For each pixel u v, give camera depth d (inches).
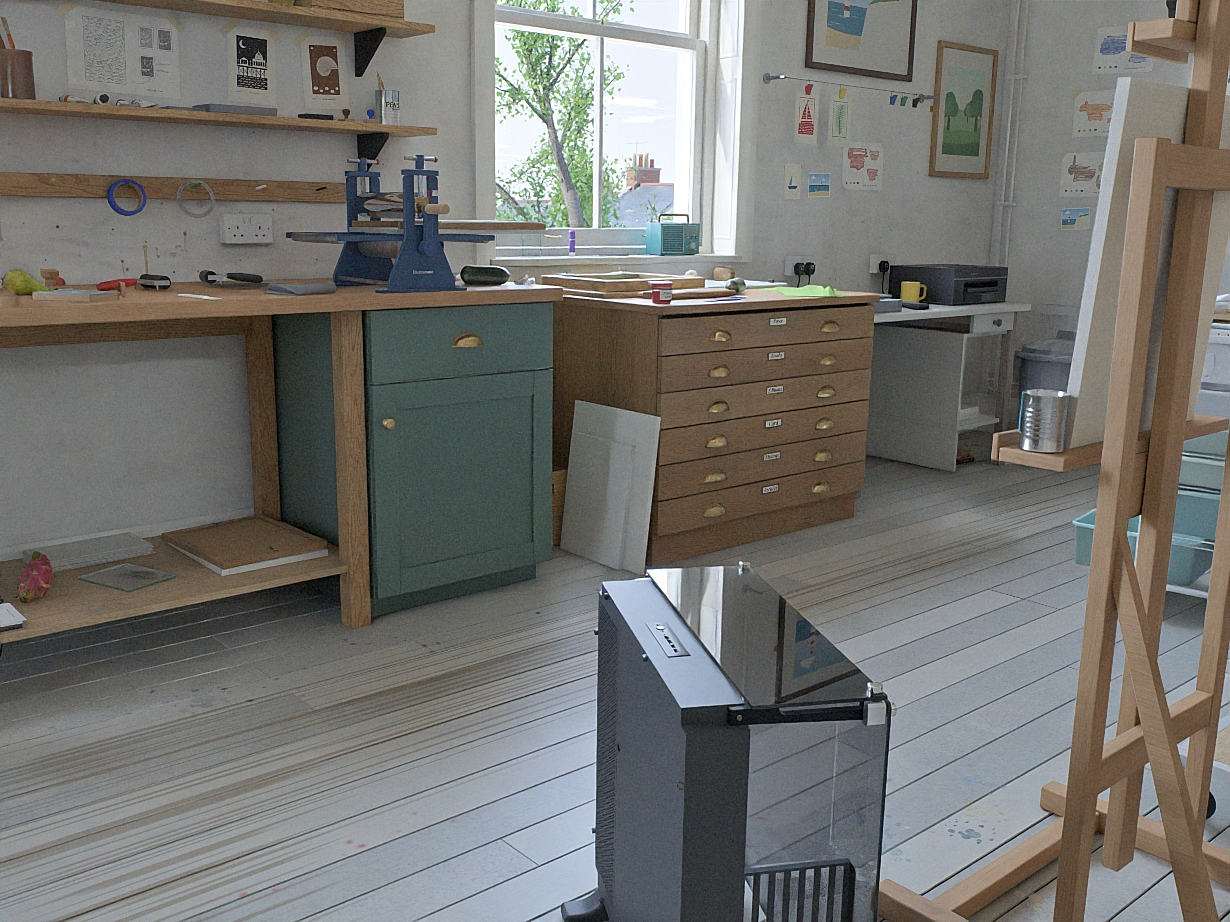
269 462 136.98
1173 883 78.85
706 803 52.92
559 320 154.13
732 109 185.43
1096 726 64.40
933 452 205.27
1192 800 77.21
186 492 136.05
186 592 112.82
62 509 127.23
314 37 136.85
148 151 126.83
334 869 78.83
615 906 68.97
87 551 121.81
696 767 52.43
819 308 171.67
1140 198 58.62
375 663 114.56
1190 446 126.31
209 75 129.74
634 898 63.67
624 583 70.16
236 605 130.49
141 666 112.84
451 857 80.57
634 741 62.56
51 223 121.67
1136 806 73.02
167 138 127.91
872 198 210.60
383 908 74.54
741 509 154.40
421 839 82.76
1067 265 226.72
